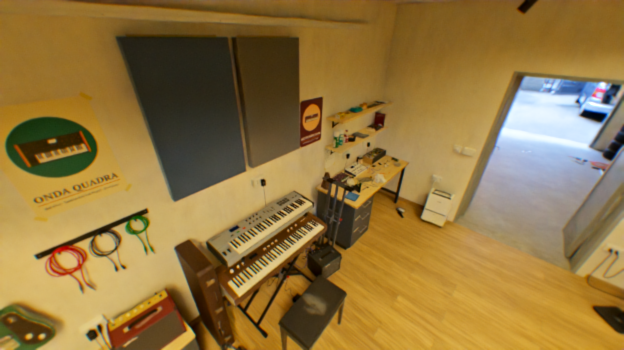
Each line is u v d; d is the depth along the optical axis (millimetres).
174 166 1583
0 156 1067
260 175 2280
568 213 3917
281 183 2584
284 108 2137
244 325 2330
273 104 2028
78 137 1238
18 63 1017
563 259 3094
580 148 6262
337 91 2766
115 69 1256
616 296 2655
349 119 2724
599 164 5439
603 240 2632
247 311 2448
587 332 2330
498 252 3179
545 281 2812
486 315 2455
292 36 2027
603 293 2691
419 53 3135
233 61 1718
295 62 2049
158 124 1426
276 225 2099
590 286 2765
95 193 1375
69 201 1300
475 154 3141
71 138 1220
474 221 3706
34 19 1008
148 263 1763
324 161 3073
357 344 2205
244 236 1979
